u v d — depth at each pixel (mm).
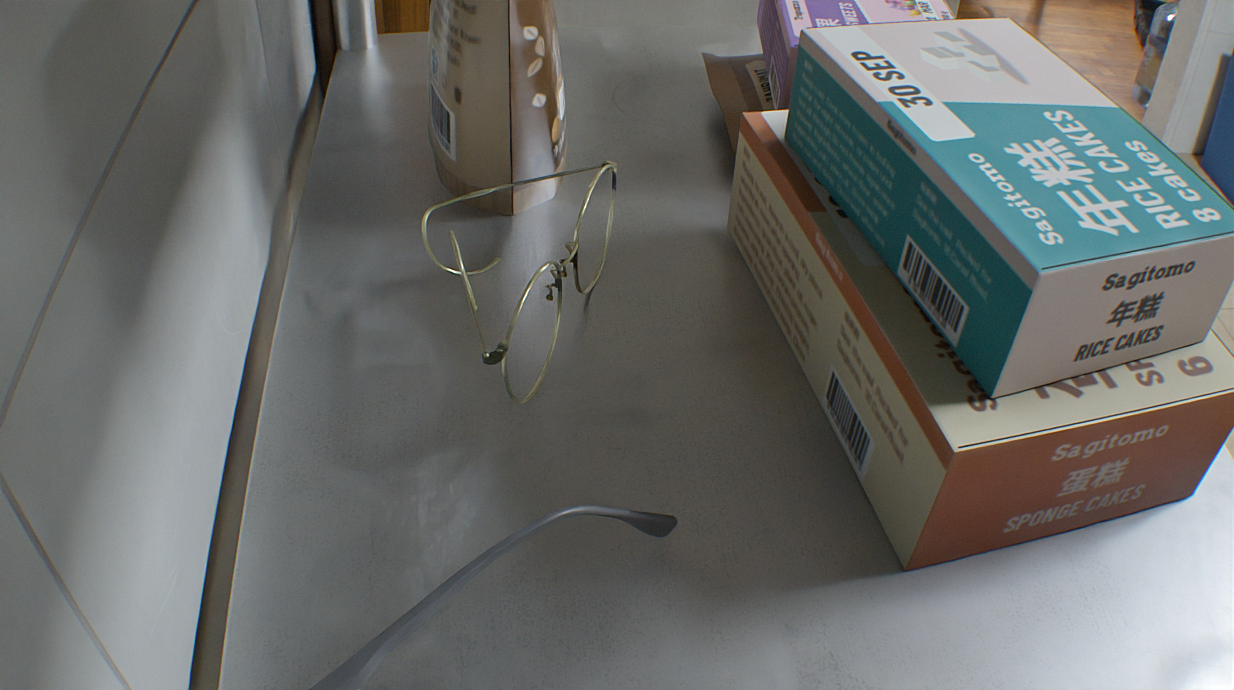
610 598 317
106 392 250
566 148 490
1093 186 301
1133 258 277
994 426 293
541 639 305
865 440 344
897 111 326
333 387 379
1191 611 313
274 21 464
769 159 395
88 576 228
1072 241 278
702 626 310
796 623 312
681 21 1746
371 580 318
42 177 211
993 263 286
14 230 196
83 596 224
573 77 556
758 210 415
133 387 271
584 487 349
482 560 280
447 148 456
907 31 373
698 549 332
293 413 368
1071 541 336
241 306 400
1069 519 333
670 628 310
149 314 287
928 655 304
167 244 306
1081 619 312
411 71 557
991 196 292
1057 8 3715
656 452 361
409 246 442
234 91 391
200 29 339
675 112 532
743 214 434
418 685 292
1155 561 329
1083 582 323
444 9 419
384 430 364
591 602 316
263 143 444
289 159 503
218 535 348
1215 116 2773
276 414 367
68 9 220
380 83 547
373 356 391
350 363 388
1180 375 312
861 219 356
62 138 222
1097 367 310
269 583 315
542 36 414
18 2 191
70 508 221
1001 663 301
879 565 328
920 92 337
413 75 554
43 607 200
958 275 305
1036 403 300
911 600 318
